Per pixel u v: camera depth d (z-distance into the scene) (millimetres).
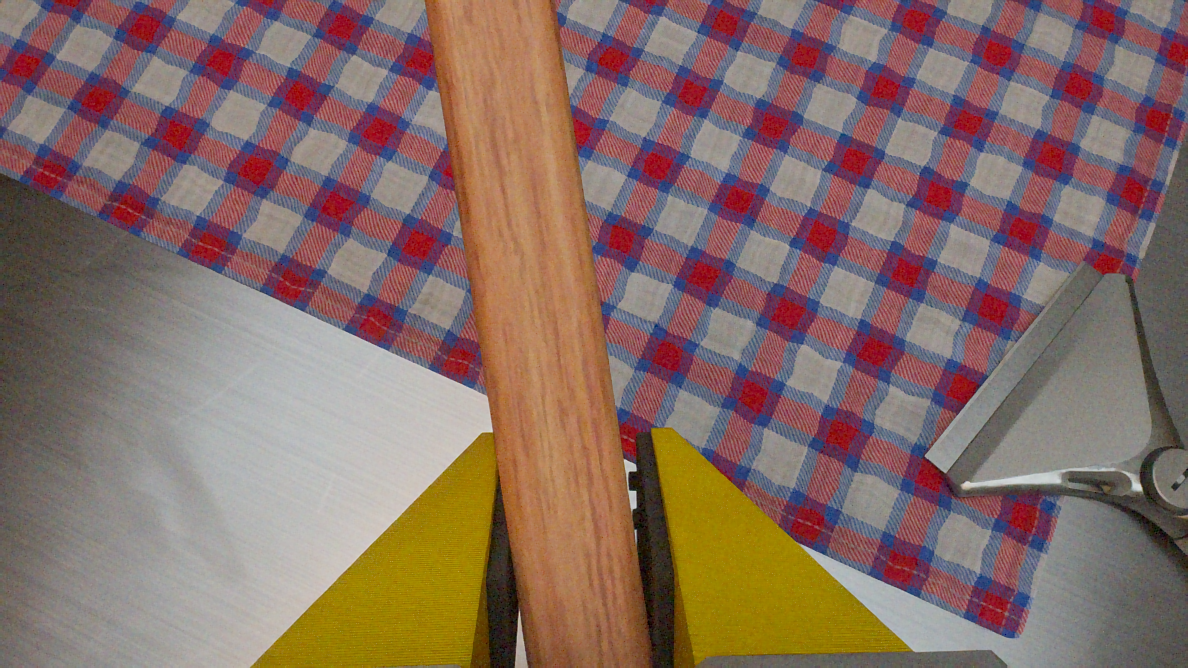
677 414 382
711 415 383
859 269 401
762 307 394
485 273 113
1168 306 403
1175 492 357
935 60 427
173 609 359
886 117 419
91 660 353
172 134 406
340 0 424
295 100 410
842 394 387
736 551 110
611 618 115
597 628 115
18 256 391
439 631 97
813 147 413
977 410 382
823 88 421
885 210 407
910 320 396
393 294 391
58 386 378
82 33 416
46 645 354
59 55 413
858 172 411
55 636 355
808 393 386
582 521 114
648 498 123
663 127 414
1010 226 407
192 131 406
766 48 425
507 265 113
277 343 386
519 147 113
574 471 114
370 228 398
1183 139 423
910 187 410
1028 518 377
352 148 406
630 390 384
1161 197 413
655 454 132
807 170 411
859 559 370
